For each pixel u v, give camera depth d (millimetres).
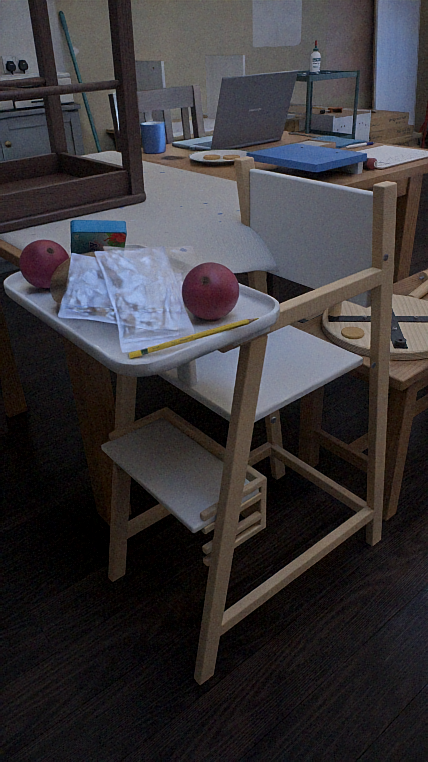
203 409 1944
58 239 1141
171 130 2296
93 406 1307
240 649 1183
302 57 4421
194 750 1016
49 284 903
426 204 4039
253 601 1125
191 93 2284
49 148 3042
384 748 1006
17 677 1147
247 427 893
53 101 1515
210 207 1303
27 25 3116
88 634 1226
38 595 1317
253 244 1142
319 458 1700
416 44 5012
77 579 1353
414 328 1357
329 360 1069
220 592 1031
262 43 4137
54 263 887
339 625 1221
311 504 1537
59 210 1250
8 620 1262
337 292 907
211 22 3815
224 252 1103
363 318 1403
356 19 4622
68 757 1013
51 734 1049
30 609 1285
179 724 1057
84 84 1187
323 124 3808
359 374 1377
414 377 1231
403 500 1536
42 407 1993
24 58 3164
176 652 1182
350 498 1360
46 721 1069
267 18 4081
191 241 1116
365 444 1547
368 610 1250
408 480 1602
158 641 1206
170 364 692
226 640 1202
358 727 1039
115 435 1153
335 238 1016
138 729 1051
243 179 1125
